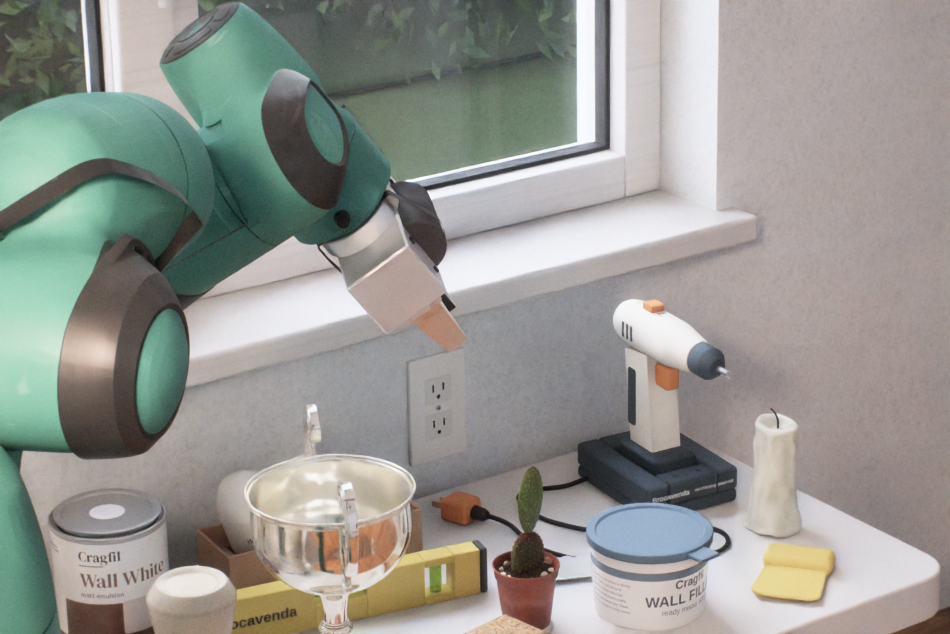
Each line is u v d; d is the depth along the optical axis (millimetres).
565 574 2556
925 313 3144
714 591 2530
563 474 2795
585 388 2866
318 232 1907
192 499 2609
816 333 3047
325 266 2742
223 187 1779
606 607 2467
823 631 2481
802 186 2971
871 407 3134
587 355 2855
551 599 2457
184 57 1827
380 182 1910
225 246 1798
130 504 2450
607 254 2782
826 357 3067
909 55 3013
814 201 2988
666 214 2897
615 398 2895
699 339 2627
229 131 1784
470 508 2674
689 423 2970
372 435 2716
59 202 1465
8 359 1403
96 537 2394
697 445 2758
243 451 2628
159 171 1523
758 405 3025
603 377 2877
